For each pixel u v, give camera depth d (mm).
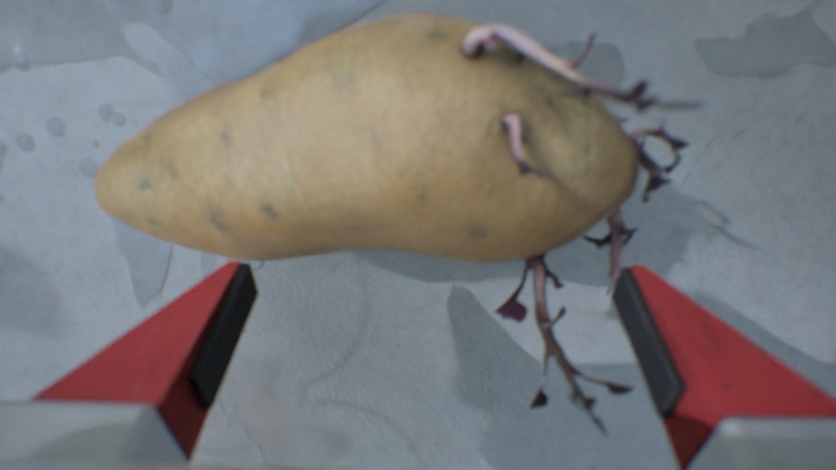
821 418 69
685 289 171
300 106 87
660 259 169
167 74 160
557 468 193
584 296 174
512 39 81
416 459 195
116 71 161
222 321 92
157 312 91
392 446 194
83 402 73
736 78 152
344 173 86
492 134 82
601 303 174
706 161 160
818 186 160
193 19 155
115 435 67
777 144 157
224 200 95
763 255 167
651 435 187
